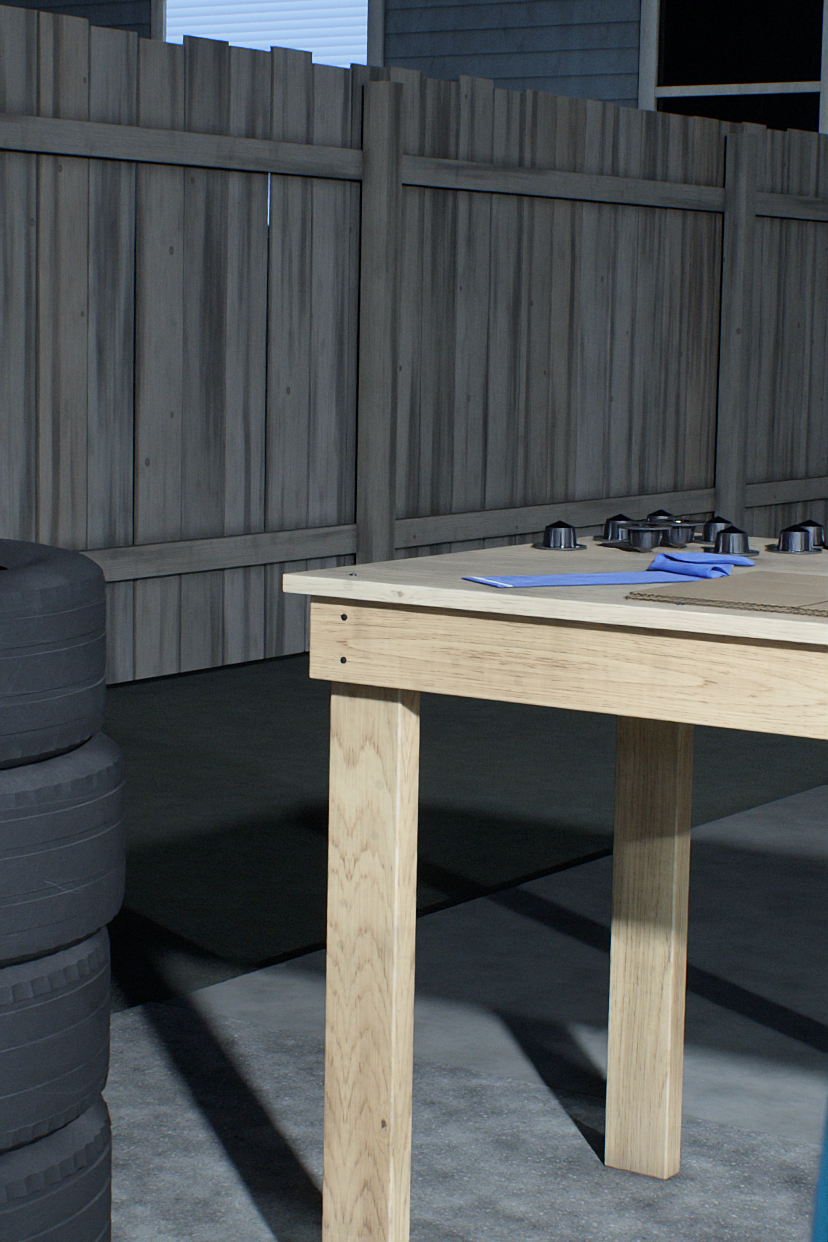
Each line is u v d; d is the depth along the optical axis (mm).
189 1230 3016
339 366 8004
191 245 7364
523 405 8917
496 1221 3065
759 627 2342
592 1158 3300
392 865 2667
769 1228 3060
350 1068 2720
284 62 7648
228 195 7491
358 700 2673
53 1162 2682
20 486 6859
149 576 7258
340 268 7966
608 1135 3263
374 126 7902
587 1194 3165
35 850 2608
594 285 9255
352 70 7942
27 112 6762
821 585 2561
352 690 2676
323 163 7772
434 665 2570
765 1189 3196
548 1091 3578
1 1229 2614
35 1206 2649
